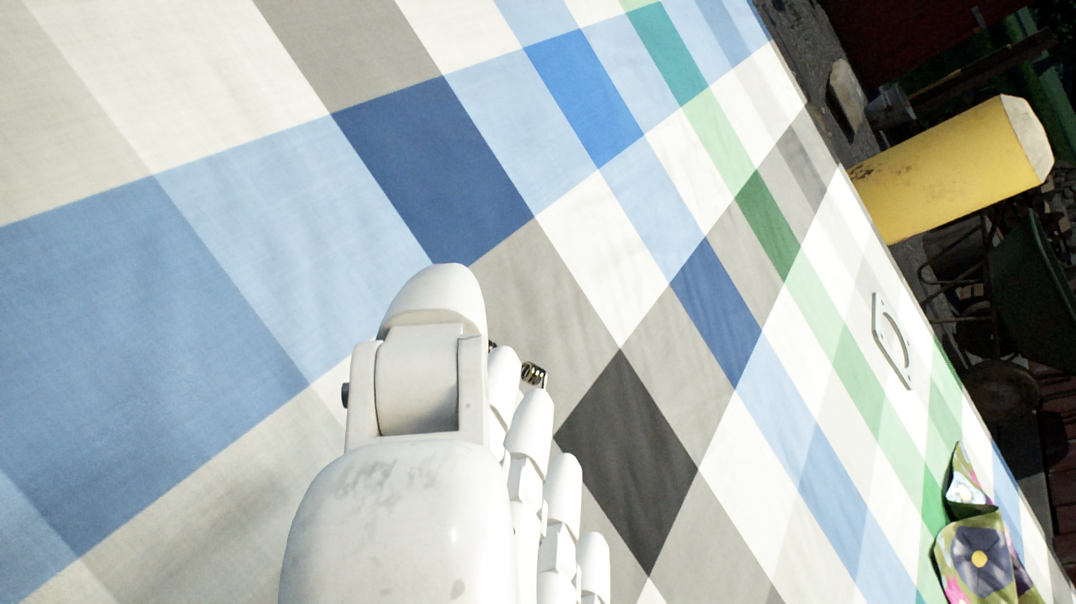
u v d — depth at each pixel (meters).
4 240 0.170
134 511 0.170
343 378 0.224
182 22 0.227
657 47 0.506
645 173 0.424
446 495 0.060
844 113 4.292
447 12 0.334
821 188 0.680
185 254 0.201
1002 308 3.890
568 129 0.377
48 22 0.196
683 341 0.388
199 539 0.178
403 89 0.293
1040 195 5.268
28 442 0.160
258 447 0.197
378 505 0.059
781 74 0.717
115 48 0.207
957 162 0.826
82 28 0.202
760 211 0.541
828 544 0.430
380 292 0.247
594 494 0.292
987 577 0.579
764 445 0.414
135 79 0.208
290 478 0.201
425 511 0.058
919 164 0.851
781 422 0.441
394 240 0.260
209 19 0.235
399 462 0.063
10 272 0.168
